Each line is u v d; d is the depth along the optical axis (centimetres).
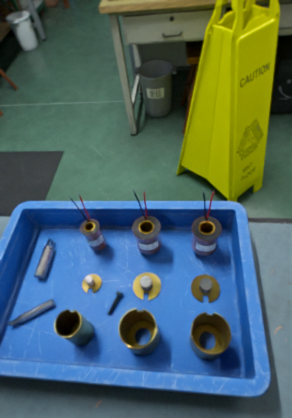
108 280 41.0
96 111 206.8
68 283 41.4
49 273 42.7
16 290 41.6
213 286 38.6
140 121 194.4
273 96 172.8
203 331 35.4
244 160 123.5
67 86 231.9
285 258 41.4
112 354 35.2
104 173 168.5
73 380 29.3
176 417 31.8
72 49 271.3
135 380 28.7
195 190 153.6
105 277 41.3
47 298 40.4
